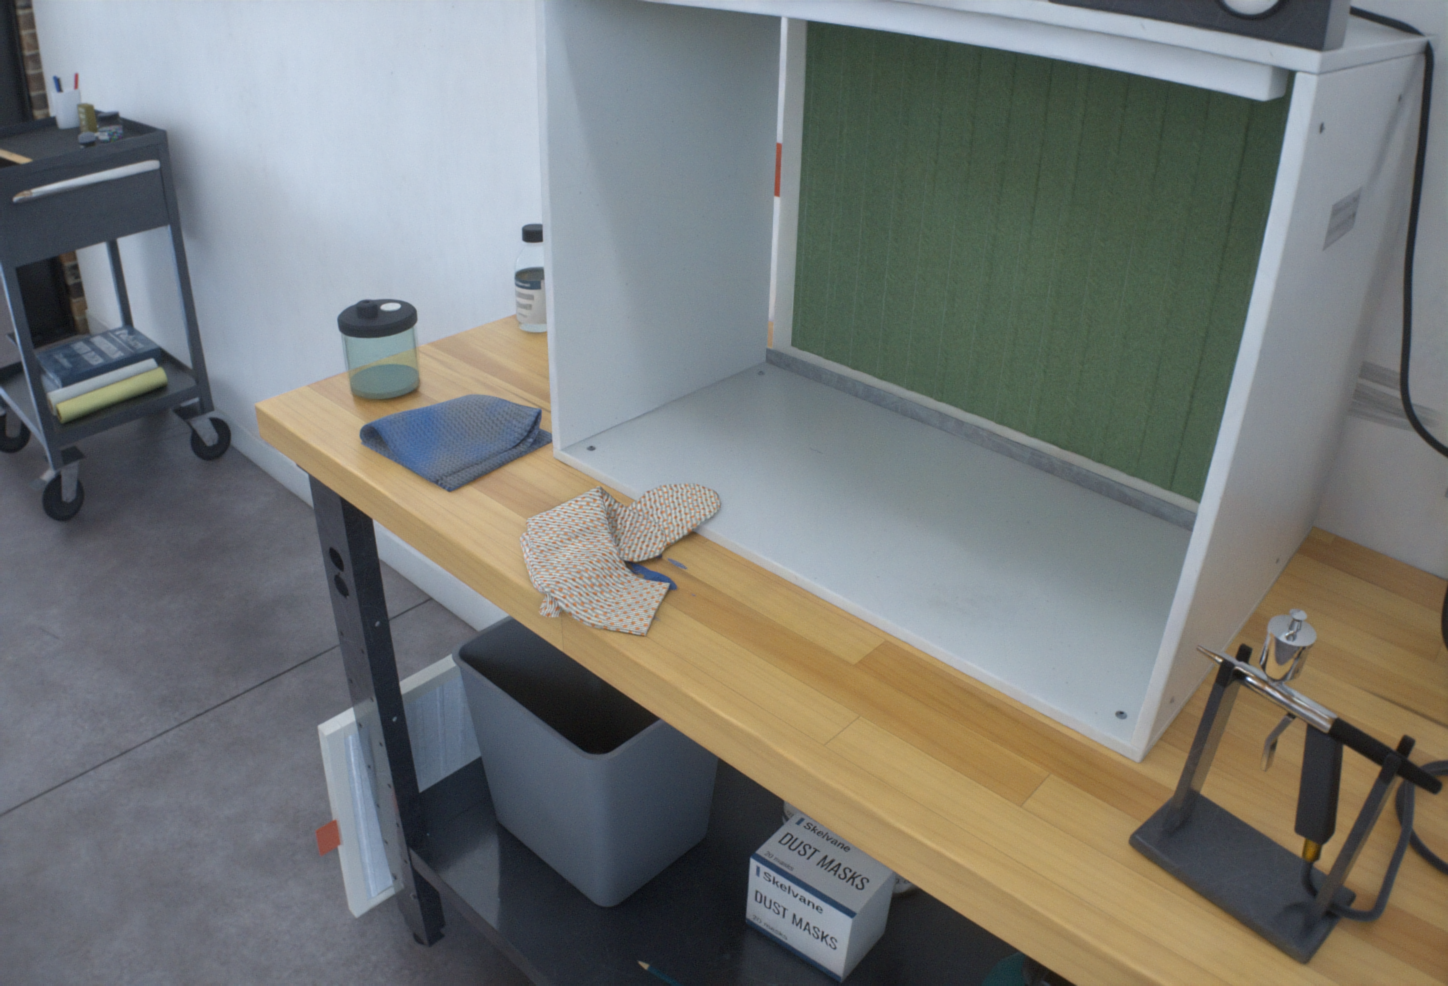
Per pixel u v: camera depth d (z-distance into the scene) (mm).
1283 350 617
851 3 692
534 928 1358
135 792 1848
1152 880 634
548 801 1351
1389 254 839
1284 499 797
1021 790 704
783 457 1072
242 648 2223
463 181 1789
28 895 1623
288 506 2722
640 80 975
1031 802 694
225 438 2929
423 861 1448
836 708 775
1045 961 628
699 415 1147
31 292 3635
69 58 3035
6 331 3777
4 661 2142
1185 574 650
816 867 1295
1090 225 943
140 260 3100
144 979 1510
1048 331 1010
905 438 1112
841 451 1085
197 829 1784
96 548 2530
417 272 1989
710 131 1066
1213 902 612
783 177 1164
